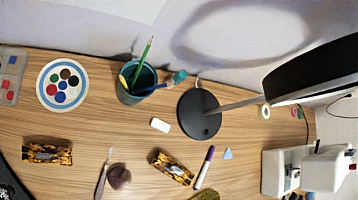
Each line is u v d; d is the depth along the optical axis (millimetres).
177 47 362
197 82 480
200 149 439
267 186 492
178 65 453
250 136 540
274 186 467
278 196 444
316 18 213
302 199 636
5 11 174
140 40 334
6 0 152
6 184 189
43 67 297
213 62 427
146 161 367
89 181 300
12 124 241
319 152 548
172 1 227
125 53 388
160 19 270
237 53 373
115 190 291
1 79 235
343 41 78
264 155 534
